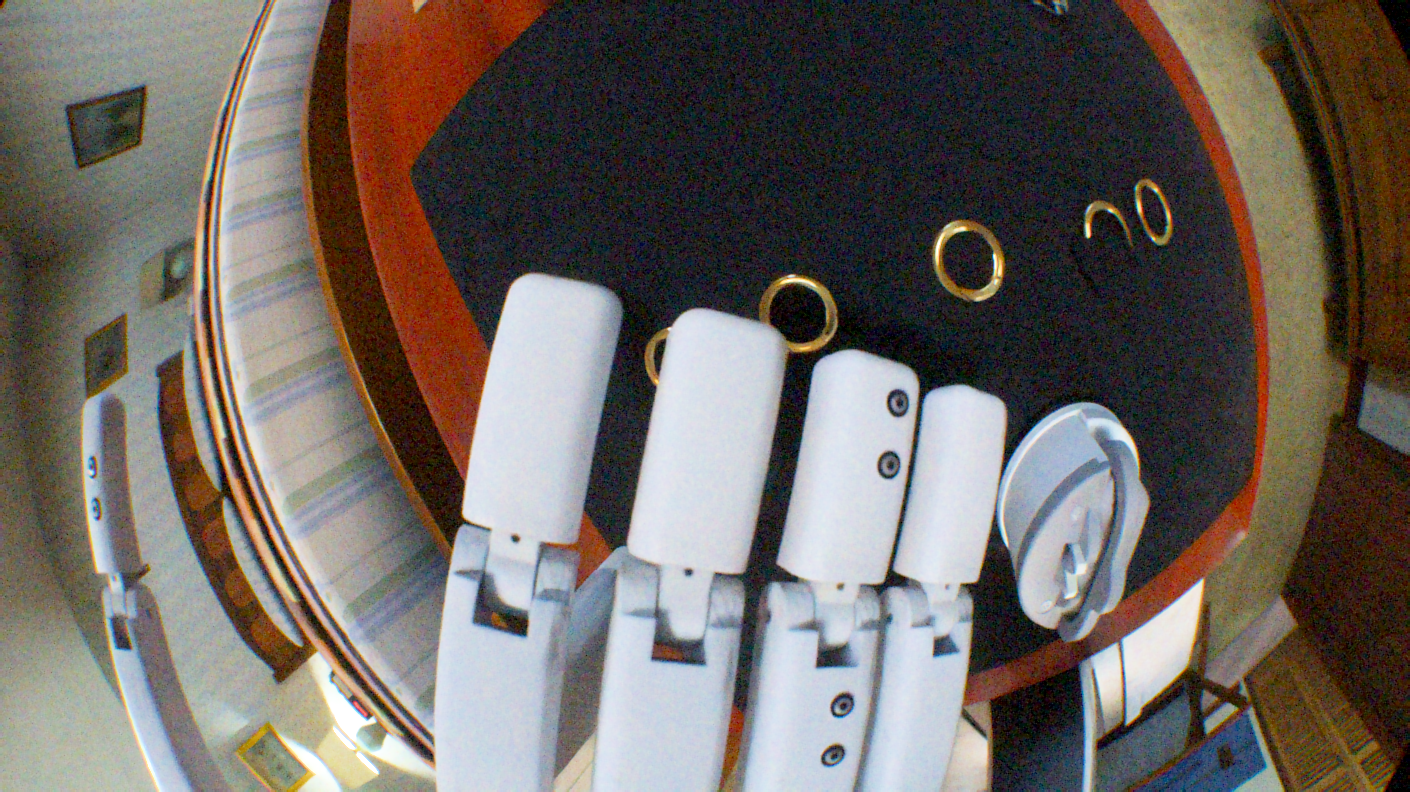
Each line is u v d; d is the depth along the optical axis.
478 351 0.195
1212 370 0.064
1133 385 0.092
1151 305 0.080
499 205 0.164
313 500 0.244
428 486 0.298
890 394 0.056
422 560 0.313
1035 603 0.089
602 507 0.193
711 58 0.116
